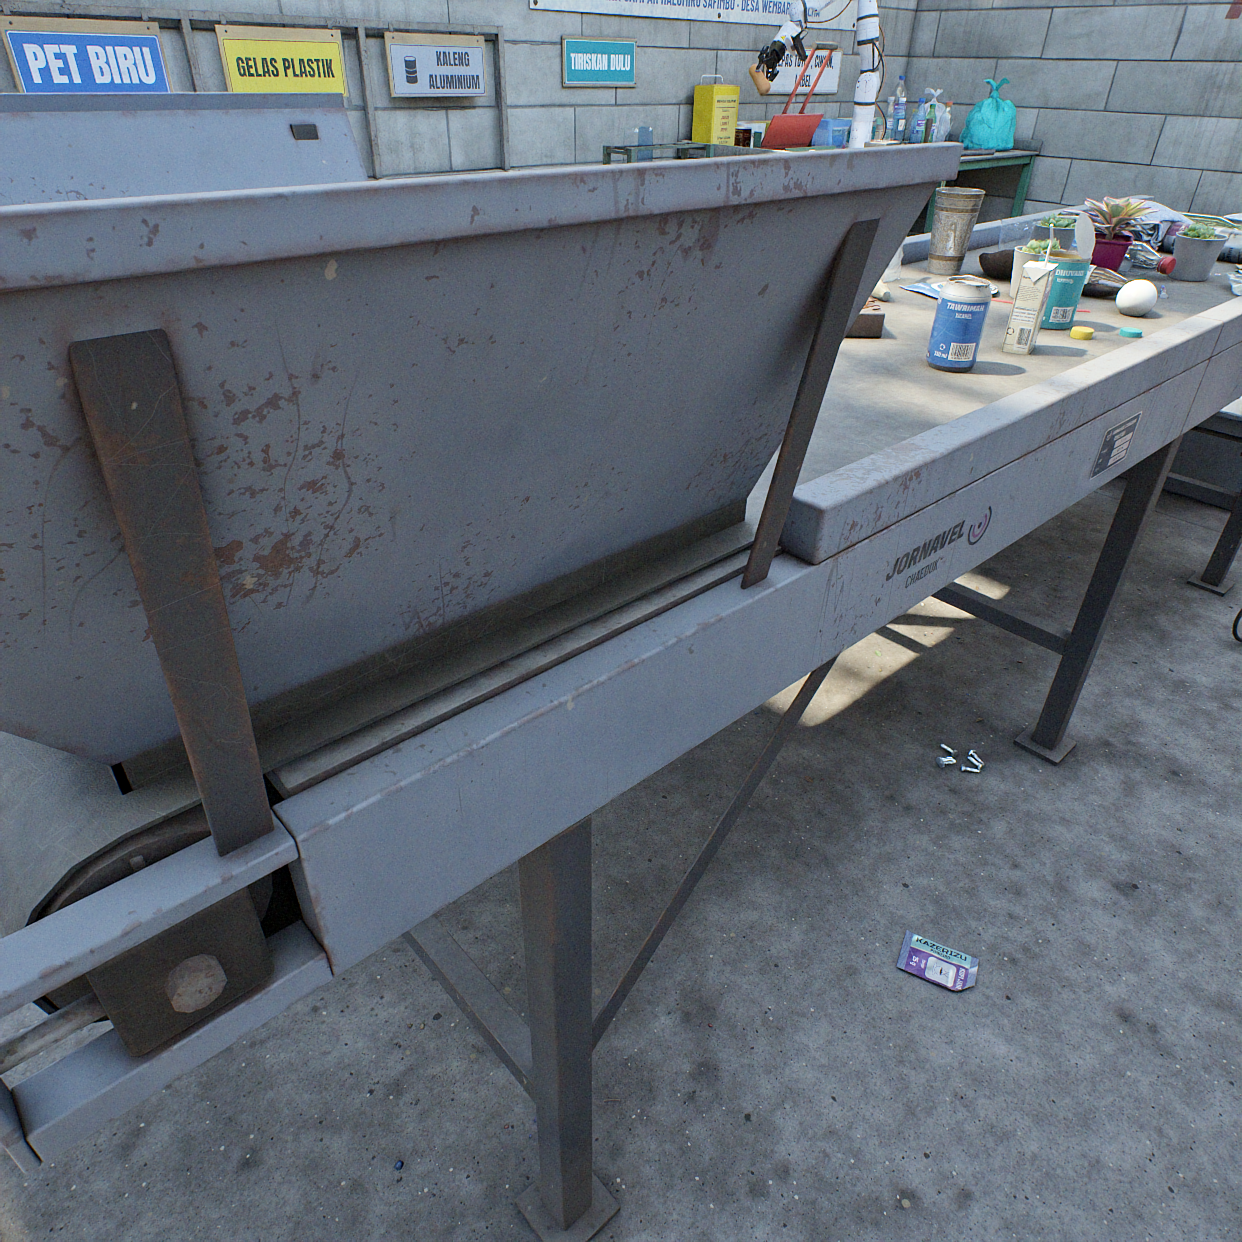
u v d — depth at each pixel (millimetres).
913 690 1872
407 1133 1080
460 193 310
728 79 3973
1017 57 4380
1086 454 1080
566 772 603
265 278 291
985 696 1860
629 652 613
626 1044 1184
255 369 317
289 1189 1024
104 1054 459
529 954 738
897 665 1950
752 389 592
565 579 636
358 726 521
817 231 488
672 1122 1098
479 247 340
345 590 467
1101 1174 1057
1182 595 2239
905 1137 1089
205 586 348
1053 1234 1001
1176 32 3874
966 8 4472
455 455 436
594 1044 866
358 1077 1138
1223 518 2634
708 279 457
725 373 550
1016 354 1232
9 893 448
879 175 471
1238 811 1584
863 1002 1245
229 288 285
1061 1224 1010
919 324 1365
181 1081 1129
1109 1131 1100
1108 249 1593
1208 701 1861
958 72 4609
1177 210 4110
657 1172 1048
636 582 669
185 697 374
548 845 628
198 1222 993
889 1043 1193
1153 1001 1256
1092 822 1553
